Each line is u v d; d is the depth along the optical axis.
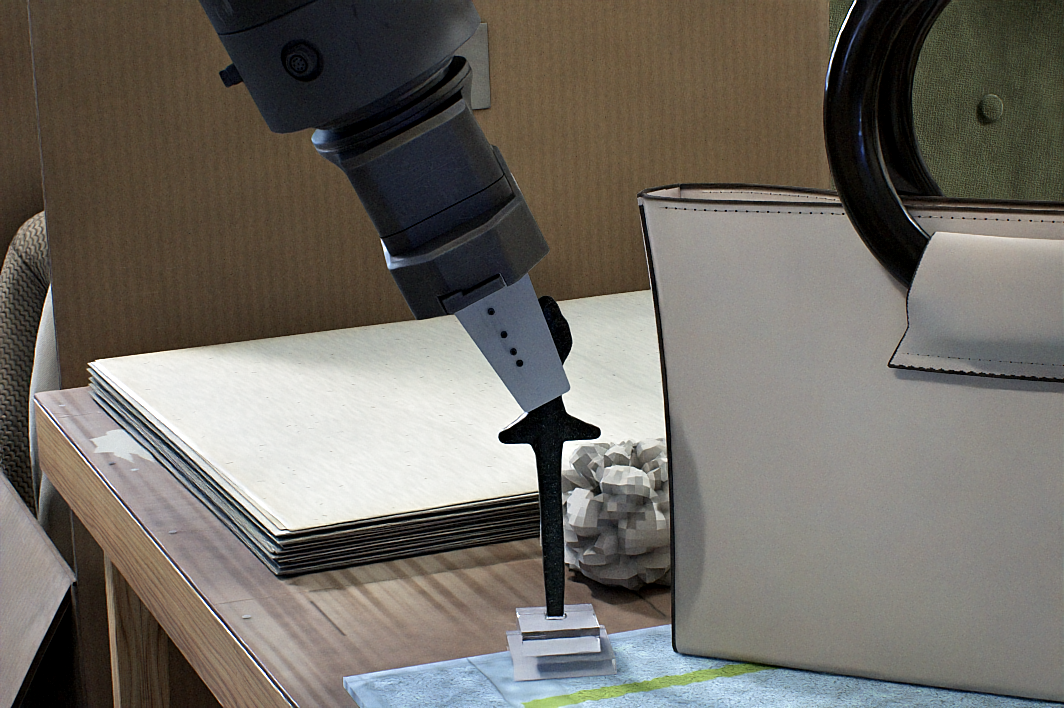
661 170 1.653
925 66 2.196
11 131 1.945
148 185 1.530
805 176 1.694
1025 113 2.234
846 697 0.947
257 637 1.049
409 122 0.904
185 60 1.523
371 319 1.602
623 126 1.637
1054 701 0.935
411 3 0.887
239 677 1.060
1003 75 2.223
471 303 0.895
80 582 1.566
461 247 0.891
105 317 1.537
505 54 1.597
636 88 1.635
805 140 1.688
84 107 1.506
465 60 0.930
